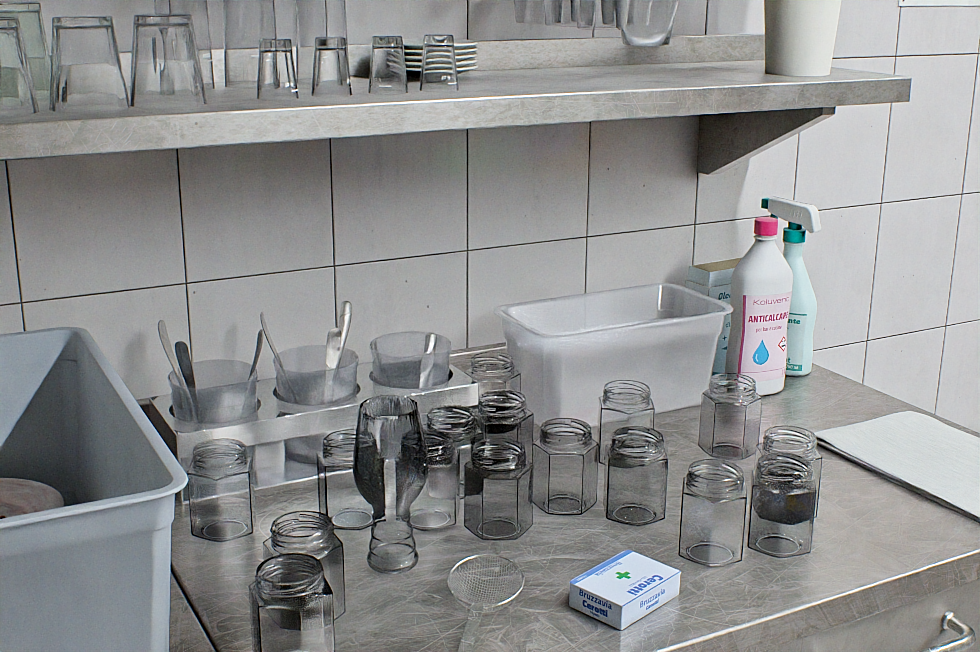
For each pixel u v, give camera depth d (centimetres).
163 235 151.6
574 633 117.1
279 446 160.3
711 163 184.2
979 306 229.5
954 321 227.2
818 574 128.6
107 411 127.9
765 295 175.6
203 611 120.3
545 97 137.4
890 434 165.0
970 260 224.7
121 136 116.3
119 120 115.9
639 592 119.2
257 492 147.2
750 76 160.4
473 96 134.2
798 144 197.2
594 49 172.0
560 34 170.8
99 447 132.9
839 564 130.8
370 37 157.6
